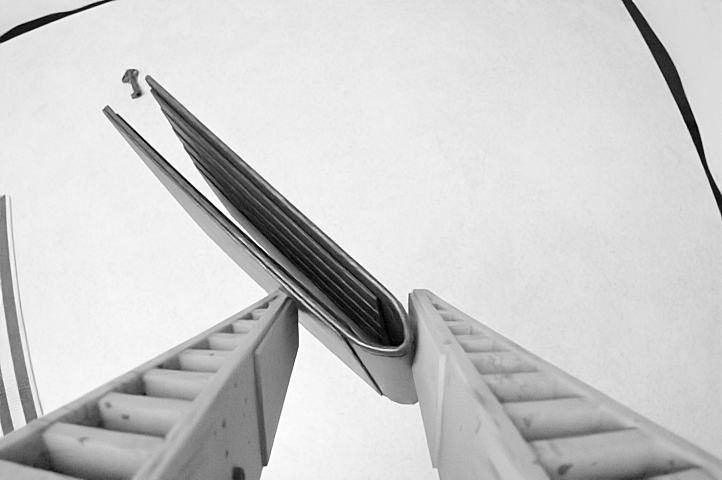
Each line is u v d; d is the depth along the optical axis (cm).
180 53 60.4
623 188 53.5
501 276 50.5
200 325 49.3
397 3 62.3
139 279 50.8
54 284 50.7
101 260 51.6
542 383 6.4
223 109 57.2
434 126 56.0
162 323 49.3
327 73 58.6
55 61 61.4
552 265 50.8
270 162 54.8
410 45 59.9
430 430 8.6
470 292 50.0
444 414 7.8
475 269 50.8
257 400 8.0
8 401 45.9
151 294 50.3
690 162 54.7
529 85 57.9
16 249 52.1
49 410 46.2
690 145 55.5
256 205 14.3
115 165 55.3
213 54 60.1
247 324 9.4
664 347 47.6
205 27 61.7
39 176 55.2
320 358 48.2
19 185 54.9
